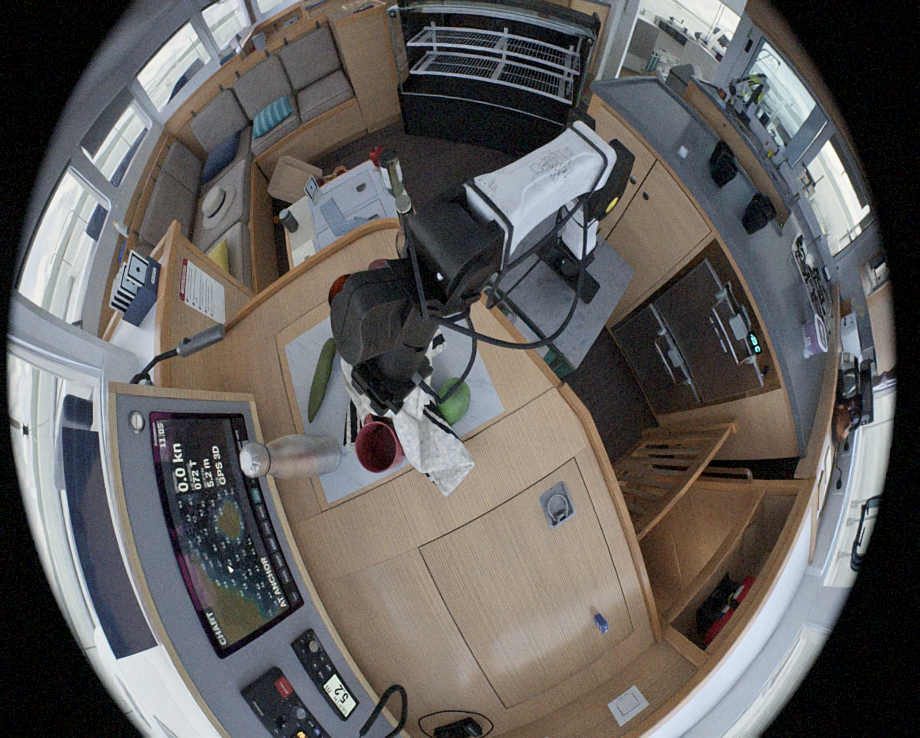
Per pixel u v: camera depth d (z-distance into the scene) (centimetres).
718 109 71.5
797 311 41.3
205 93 100.3
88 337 22.3
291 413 56.8
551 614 44.7
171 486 25.5
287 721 17.7
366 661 43.2
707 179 52.2
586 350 62.0
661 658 32.3
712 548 74.8
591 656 40.7
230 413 44.1
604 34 143.2
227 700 13.0
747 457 61.4
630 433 125.2
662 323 91.6
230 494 36.5
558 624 44.0
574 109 22.8
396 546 49.9
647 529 58.9
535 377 56.0
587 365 134.1
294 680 26.1
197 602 20.0
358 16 91.5
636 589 43.9
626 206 81.8
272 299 63.3
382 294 20.6
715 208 49.5
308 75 134.8
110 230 54.0
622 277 65.8
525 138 152.0
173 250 45.4
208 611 20.8
